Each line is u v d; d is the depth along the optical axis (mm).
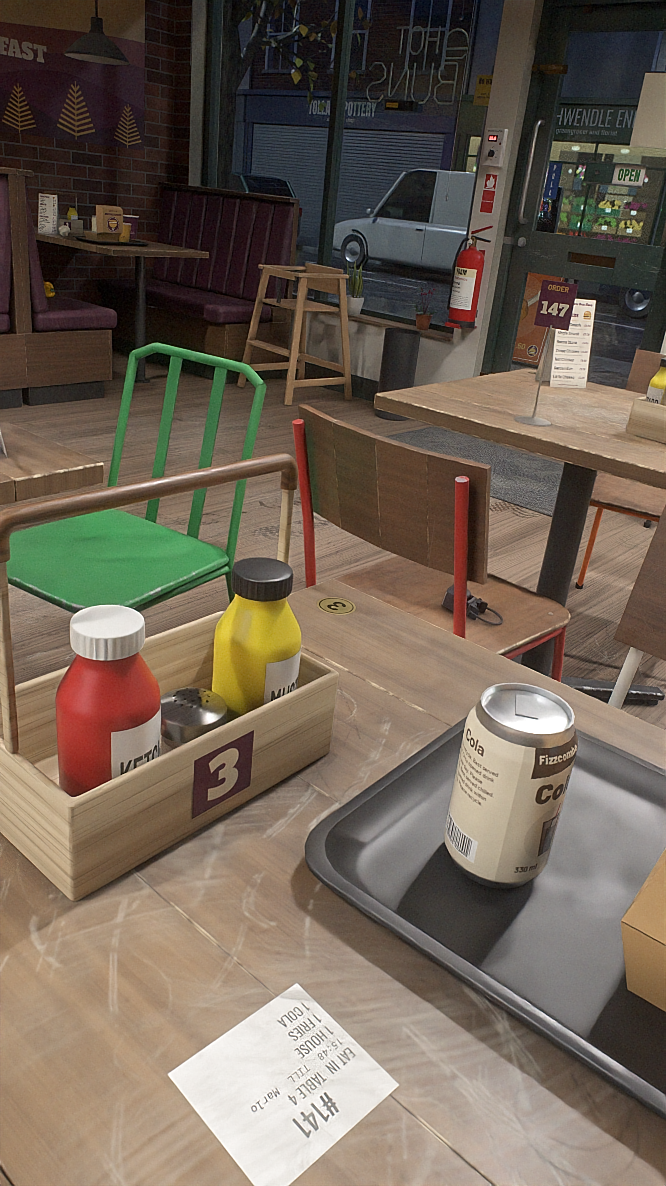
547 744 476
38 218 4873
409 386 4782
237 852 532
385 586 1653
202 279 5673
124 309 5641
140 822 499
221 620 569
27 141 5048
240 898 498
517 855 503
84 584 1526
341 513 1460
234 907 491
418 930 464
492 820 495
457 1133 385
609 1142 388
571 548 1995
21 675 2058
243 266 5429
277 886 509
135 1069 396
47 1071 391
